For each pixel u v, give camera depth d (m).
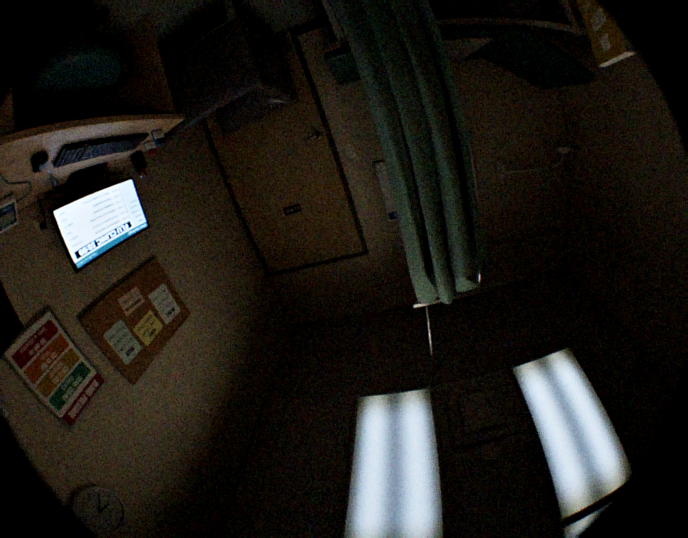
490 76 1.322
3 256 0.333
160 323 1.129
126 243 1.021
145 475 0.650
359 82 1.535
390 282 2.335
